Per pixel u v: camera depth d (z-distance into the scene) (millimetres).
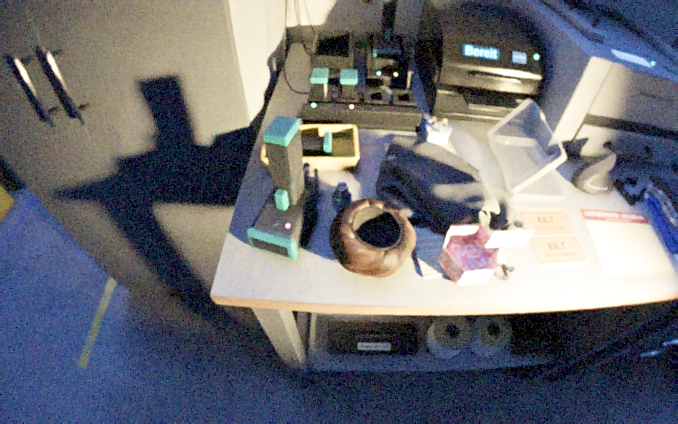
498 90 634
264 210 460
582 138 580
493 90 634
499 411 1066
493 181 568
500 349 1018
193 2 434
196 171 723
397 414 1076
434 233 490
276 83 824
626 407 1014
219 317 1297
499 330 962
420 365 993
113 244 1007
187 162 702
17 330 1148
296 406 1089
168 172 728
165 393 1079
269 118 669
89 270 1392
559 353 954
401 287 438
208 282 1174
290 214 457
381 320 1092
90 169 722
